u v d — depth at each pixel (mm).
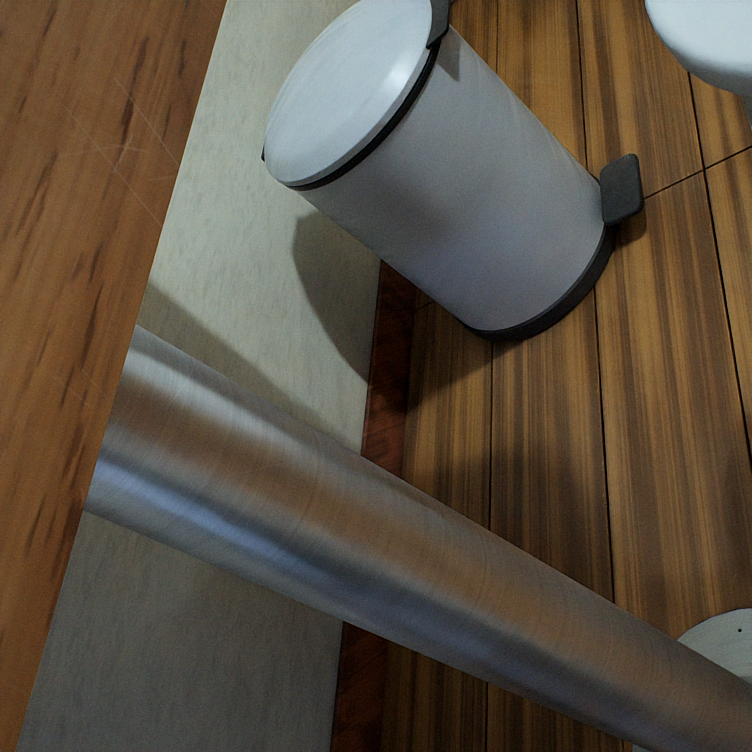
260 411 387
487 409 1119
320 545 398
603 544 914
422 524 438
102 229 139
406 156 919
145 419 341
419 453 1170
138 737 796
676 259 1018
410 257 1032
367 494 416
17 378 120
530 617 485
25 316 124
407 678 1012
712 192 1026
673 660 583
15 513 114
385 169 924
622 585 877
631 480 925
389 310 1275
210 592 903
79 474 122
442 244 1003
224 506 368
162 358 356
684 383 934
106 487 345
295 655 957
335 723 959
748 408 870
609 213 1063
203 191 1086
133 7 160
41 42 142
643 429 944
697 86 1122
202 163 1101
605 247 1082
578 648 512
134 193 146
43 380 123
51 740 740
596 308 1070
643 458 927
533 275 1051
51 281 129
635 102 1190
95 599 809
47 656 760
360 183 936
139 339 352
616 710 552
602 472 955
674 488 886
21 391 120
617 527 911
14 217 128
